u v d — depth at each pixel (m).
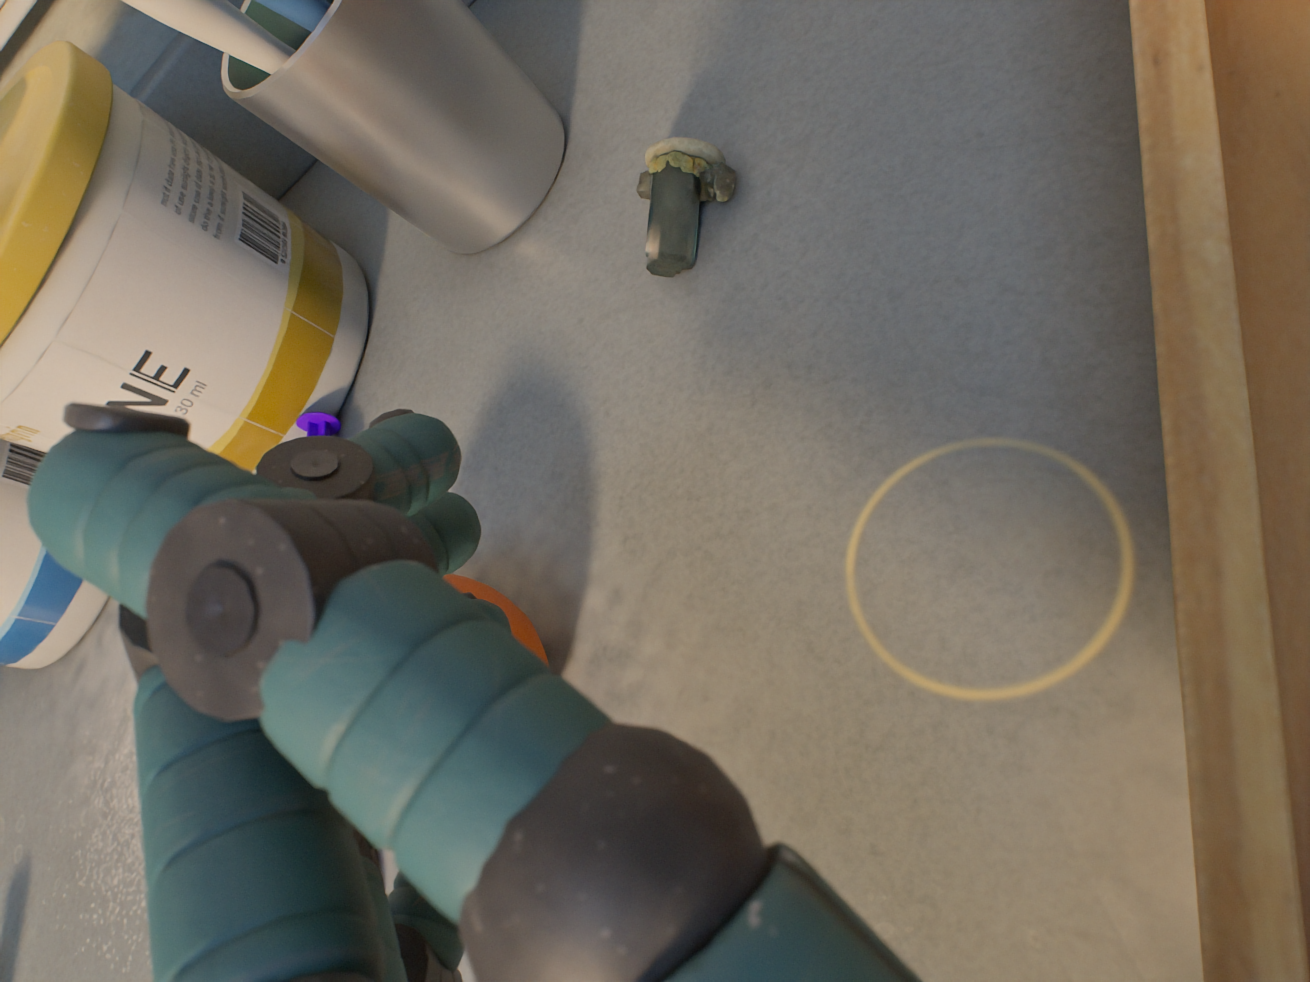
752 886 0.055
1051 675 0.161
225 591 0.063
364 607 0.062
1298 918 0.092
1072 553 0.165
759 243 0.238
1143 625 0.155
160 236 0.272
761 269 0.234
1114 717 0.153
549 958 0.052
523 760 0.057
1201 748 0.102
